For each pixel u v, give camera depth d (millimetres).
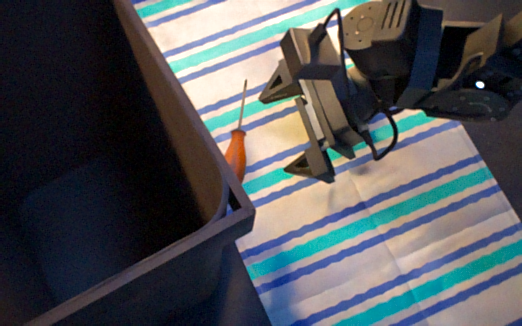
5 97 539
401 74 576
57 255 661
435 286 658
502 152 717
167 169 654
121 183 692
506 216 688
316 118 626
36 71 532
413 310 648
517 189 701
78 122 626
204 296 619
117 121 660
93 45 540
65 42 521
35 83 544
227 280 659
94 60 558
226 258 668
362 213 687
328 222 683
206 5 788
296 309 647
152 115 564
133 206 682
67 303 367
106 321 464
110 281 372
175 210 681
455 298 653
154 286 445
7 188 646
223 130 723
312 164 617
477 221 685
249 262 665
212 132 722
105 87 600
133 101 616
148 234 670
